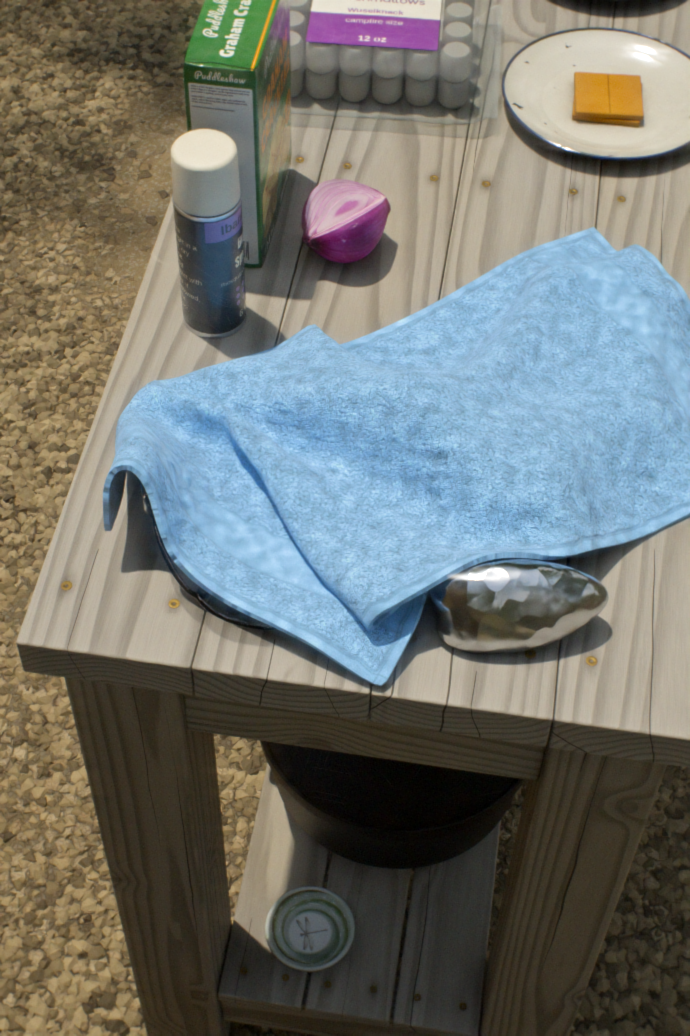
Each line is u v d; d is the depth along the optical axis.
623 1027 1.835
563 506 1.094
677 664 1.076
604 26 1.547
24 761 2.042
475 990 1.650
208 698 1.196
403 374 1.134
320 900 1.696
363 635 1.064
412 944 1.681
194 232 1.178
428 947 1.679
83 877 1.942
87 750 1.266
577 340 1.224
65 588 1.106
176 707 1.192
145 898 1.478
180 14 3.099
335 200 1.298
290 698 1.078
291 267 1.319
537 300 1.240
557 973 1.465
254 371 1.203
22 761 2.042
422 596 1.070
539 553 1.067
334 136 1.430
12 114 2.885
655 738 1.045
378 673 1.055
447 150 1.421
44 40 3.038
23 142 2.841
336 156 1.412
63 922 1.904
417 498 1.121
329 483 1.136
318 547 1.093
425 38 1.419
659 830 1.998
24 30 3.048
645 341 1.216
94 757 1.274
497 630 1.053
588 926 1.377
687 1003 1.857
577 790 1.194
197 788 1.336
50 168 2.794
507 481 1.092
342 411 1.146
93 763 1.282
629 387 1.184
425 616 1.097
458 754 1.204
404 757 1.220
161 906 1.487
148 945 1.567
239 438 1.145
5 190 2.754
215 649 1.077
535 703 1.054
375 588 1.054
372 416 1.133
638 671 1.072
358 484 1.143
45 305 2.575
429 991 1.649
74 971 1.868
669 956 1.894
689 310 1.261
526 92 1.459
